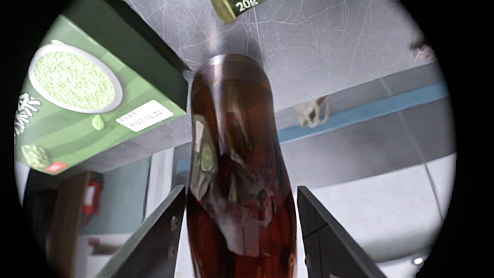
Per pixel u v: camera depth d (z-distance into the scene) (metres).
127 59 0.090
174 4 0.096
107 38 0.081
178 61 0.130
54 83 0.091
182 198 0.100
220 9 0.094
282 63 0.138
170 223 0.082
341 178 1.045
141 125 0.133
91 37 0.073
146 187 1.639
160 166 1.694
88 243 1.888
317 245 0.073
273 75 0.148
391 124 1.016
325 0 0.098
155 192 1.566
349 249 0.050
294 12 0.104
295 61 0.137
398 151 0.951
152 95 0.108
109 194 2.012
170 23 0.105
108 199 1.988
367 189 0.963
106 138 0.145
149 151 0.247
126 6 0.093
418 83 1.009
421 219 0.789
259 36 0.118
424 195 0.819
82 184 2.345
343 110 1.183
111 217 1.852
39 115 0.112
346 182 1.025
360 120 1.092
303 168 1.167
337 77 0.153
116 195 1.943
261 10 0.103
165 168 1.738
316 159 1.150
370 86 1.153
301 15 0.106
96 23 0.077
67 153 0.162
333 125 1.157
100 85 0.097
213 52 0.126
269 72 0.145
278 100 0.175
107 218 1.878
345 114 1.146
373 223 0.891
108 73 0.091
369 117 1.071
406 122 0.978
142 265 0.056
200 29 0.111
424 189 0.828
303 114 1.076
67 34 0.068
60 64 0.081
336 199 1.018
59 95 0.099
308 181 1.124
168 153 1.797
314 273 0.074
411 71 1.053
